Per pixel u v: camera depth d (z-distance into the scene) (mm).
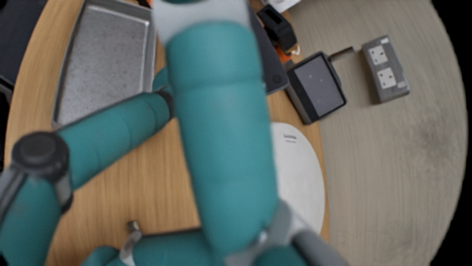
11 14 686
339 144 514
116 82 219
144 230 205
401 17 369
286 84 234
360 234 429
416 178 343
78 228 161
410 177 356
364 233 421
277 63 231
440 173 292
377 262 370
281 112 426
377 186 421
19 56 748
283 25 266
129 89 228
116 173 202
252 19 226
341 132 513
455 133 266
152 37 243
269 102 405
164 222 223
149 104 68
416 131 356
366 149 456
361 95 476
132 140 58
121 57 228
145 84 236
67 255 144
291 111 455
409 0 337
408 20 354
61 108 173
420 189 330
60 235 147
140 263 55
